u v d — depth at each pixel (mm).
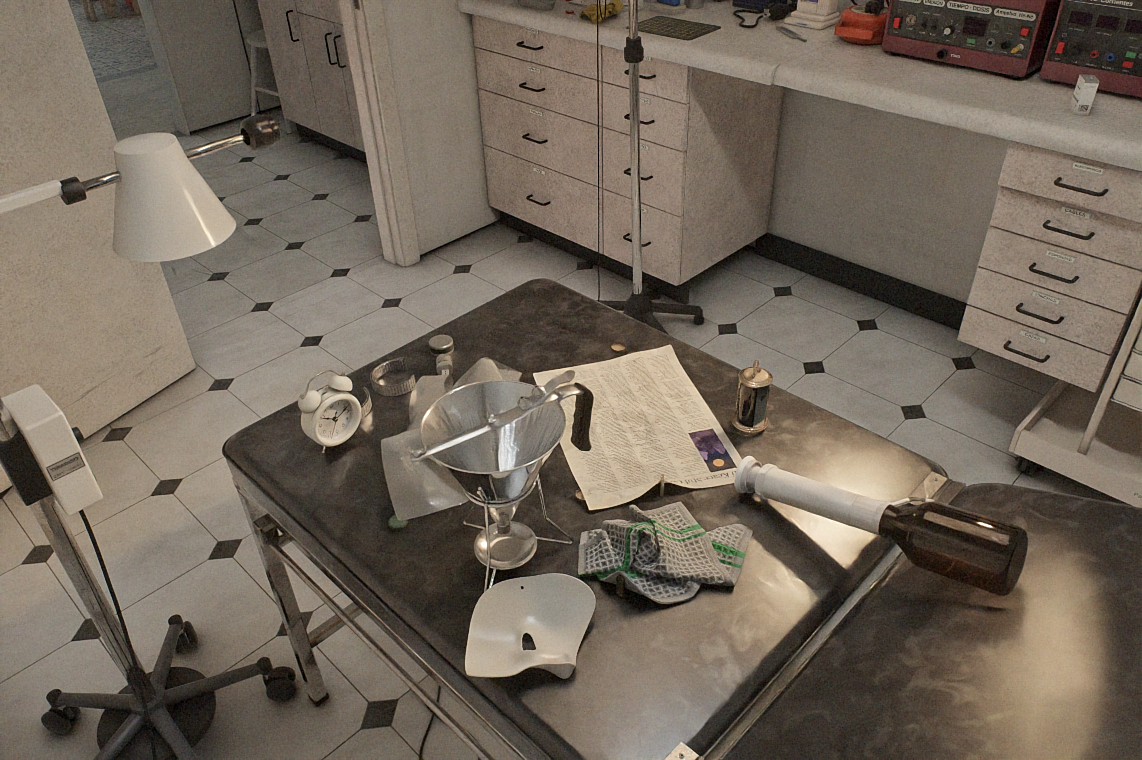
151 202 1454
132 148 1437
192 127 4575
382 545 1211
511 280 3233
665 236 2894
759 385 1315
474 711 1092
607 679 1025
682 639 1068
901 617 1052
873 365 2729
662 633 1075
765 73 2294
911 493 1261
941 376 2672
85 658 1929
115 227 1499
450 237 3457
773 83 2308
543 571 1160
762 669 1040
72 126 2252
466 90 3220
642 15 2744
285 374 2788
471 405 1109
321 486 1311
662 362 1540
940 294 2870
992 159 2563
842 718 937
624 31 2600
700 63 2423
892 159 2785
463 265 3338
